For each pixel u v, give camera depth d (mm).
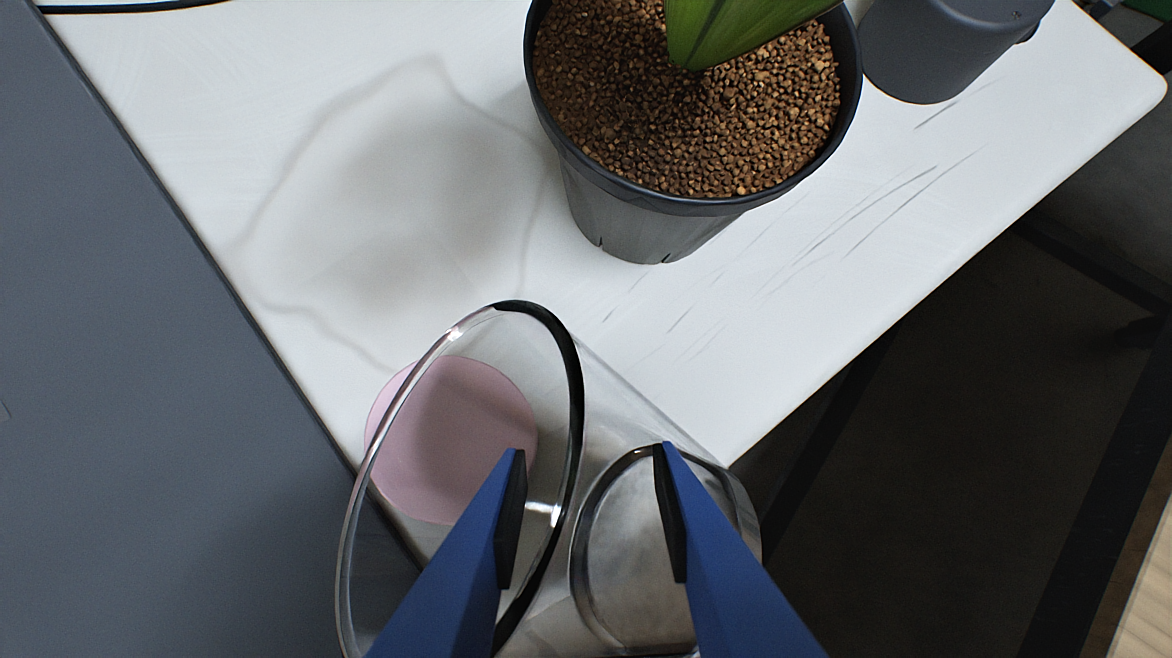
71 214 271
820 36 219
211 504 243
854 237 307
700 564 80
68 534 238
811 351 290
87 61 313
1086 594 333
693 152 206
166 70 314
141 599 233
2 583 232
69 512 240
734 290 296
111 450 246
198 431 250
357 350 279
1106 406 1040
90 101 286
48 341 256
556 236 299
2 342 255
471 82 320
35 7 309
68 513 239
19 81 286
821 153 209
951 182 318
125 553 237
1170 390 369
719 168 202
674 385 282
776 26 158
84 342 257
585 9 217
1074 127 330
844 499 977
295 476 247
